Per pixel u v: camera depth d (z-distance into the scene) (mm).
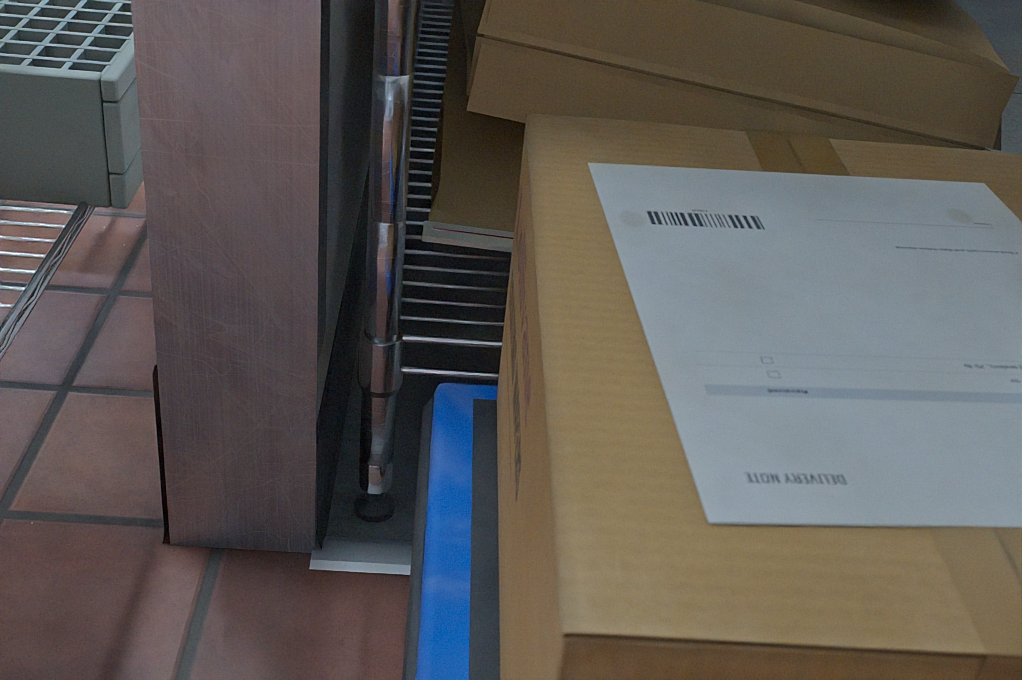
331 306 903
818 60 786
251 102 701
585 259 537
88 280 1178
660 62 785
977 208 622
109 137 851
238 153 718
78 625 806
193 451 834
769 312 510
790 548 385
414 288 1224
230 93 698
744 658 352
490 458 727
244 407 816
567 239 551
